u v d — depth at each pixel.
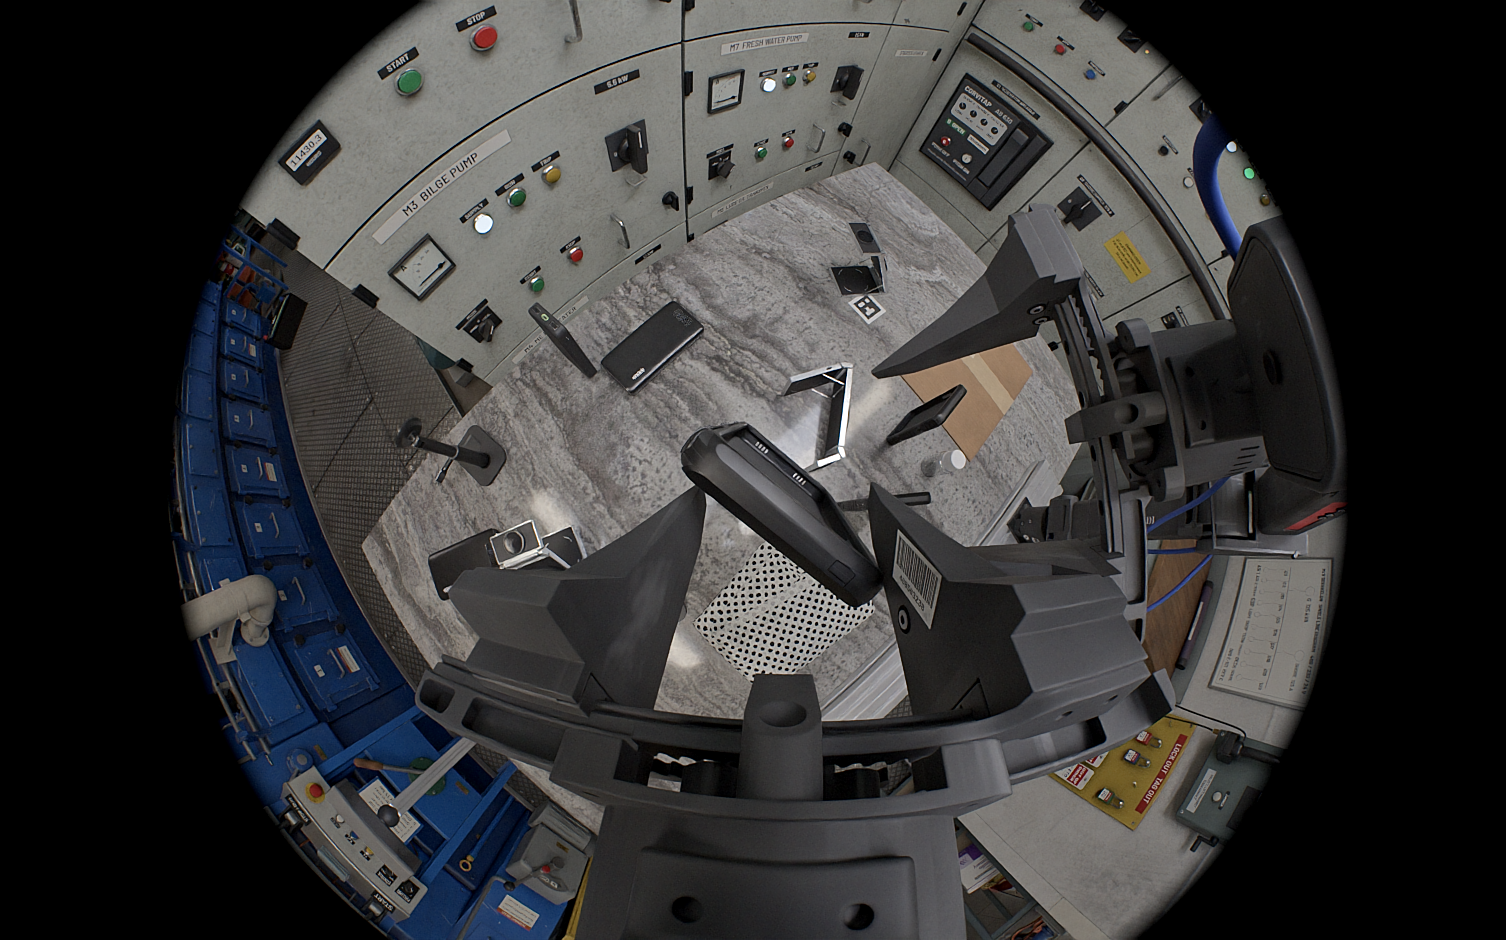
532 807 1.075
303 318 1.058
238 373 0.650
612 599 0.071
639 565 0.082
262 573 0.587
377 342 1.165
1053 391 0.625
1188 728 0.423
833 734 0.055
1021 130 0.549
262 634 0.447
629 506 0.496
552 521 0.479
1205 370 0.051
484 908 0.491
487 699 0.057
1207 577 0.646
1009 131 0.570
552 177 0.335
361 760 0.482
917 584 0.084
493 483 0.470
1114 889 0.261
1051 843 0.522
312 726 0.474
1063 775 0.667
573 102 0.258
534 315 0.359
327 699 0.617
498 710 0.058
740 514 0.104
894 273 0.592
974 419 0.578
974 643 0.059
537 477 0.481
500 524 0.467
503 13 0.100
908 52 0.433
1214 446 0.055
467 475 0.464
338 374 1.110
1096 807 0.506
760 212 0.569
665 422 0.513
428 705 0.055
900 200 0.620
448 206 0.260
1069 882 0.375
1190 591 0.616
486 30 0.104
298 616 0.687
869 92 0.541
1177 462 0.060
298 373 1.045
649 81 0.293
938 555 0.079
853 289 0.566
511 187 0.310
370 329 1.160
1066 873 0.405
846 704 0.469
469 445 0.462
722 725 0.058
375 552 0.422
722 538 0.509
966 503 0.565
